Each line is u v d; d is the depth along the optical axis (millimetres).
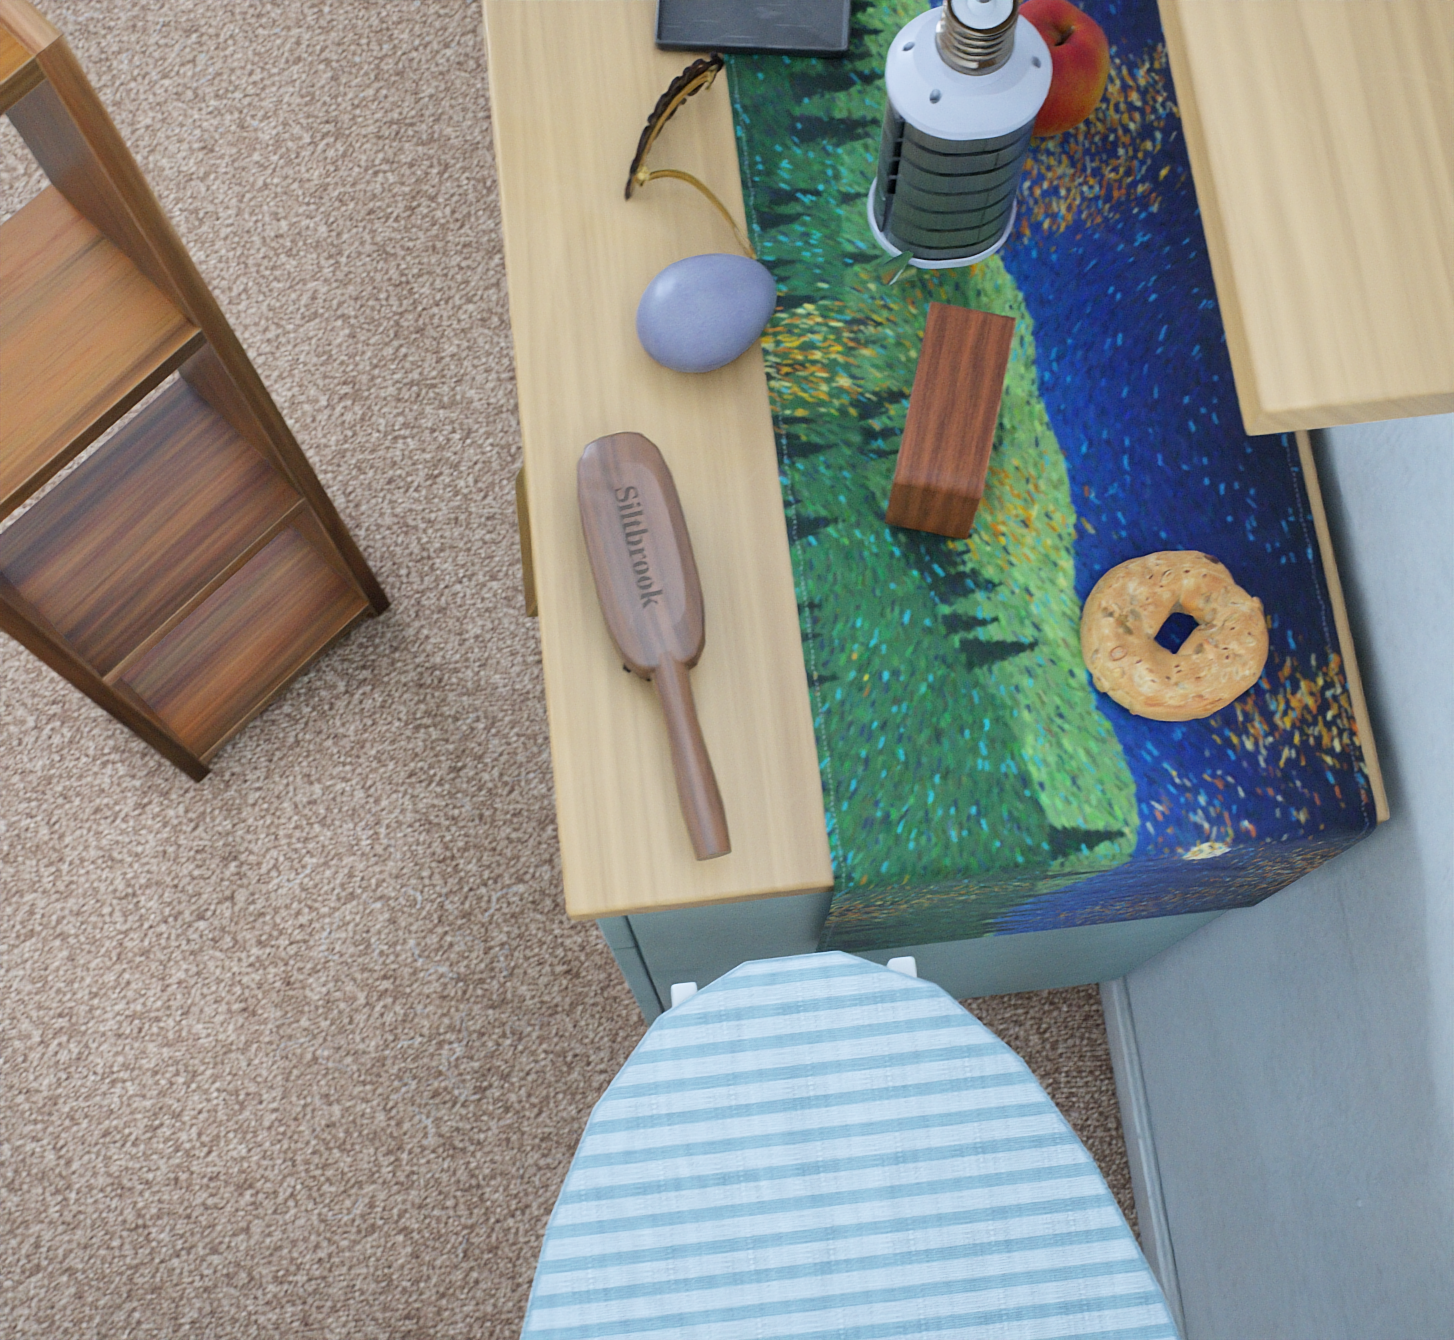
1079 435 1012
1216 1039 1398
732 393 1022
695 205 1052
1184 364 1022
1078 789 959
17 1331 1677
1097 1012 1741
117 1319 1679
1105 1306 838
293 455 1471
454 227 1964
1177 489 1003
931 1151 857
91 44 2028
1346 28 586
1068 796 958
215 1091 1731
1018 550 995
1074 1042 1734
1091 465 1007
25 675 1839
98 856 1791
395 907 1774
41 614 1515
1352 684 974
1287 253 566
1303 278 563
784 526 1001
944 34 879
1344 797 956
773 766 966
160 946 1767
